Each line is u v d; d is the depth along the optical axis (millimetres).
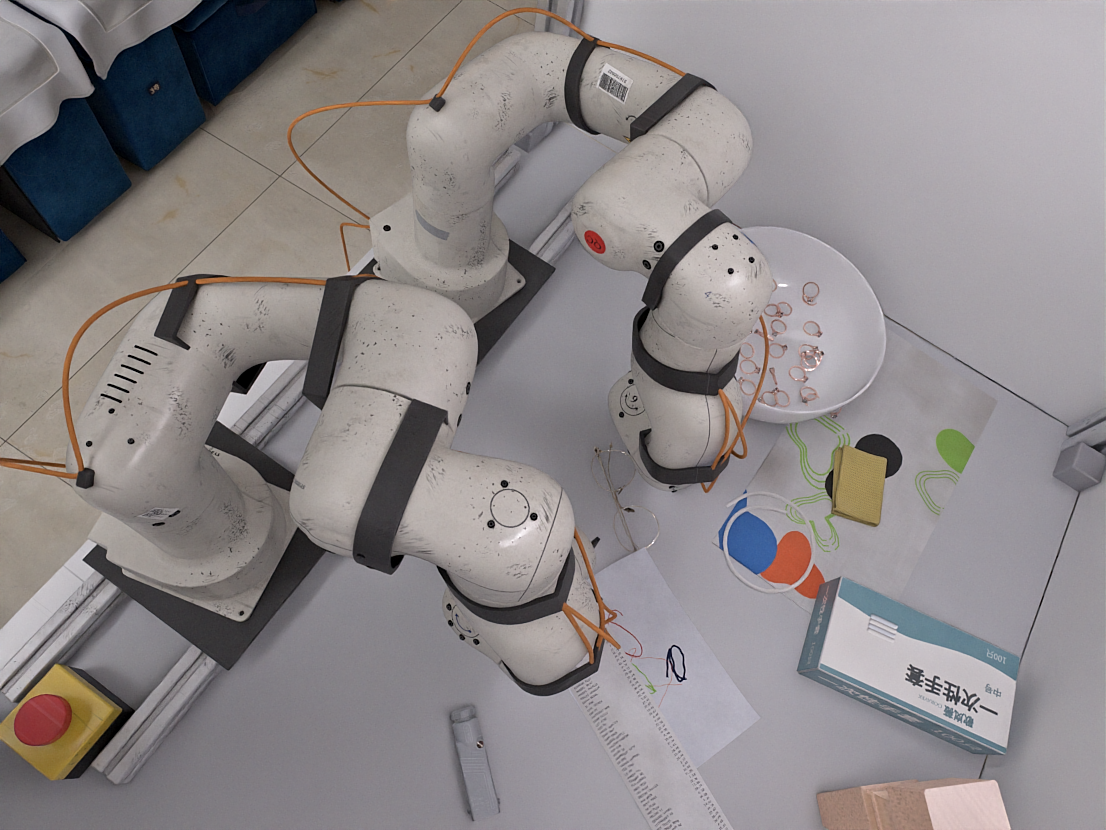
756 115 898
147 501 528
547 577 447
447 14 2109
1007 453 962
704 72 894
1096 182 740
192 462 551
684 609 833
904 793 599
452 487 427
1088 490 939
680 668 807
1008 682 794
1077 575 857
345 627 781
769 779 776
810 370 938
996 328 936
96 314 483
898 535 896
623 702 786
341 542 430
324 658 767
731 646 823
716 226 552
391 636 784
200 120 1821
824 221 960
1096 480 921
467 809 719
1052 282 847
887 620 801
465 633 636
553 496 447
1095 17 640
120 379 525
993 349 963
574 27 652
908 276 951
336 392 457
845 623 793
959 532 911
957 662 795
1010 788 751
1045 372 945
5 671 700
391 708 757
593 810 744
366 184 1853
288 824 707
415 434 437
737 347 609
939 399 977
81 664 738
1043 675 808
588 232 581
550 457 882
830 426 942
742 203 1014
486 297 866
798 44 803
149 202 1757
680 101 607
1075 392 943
